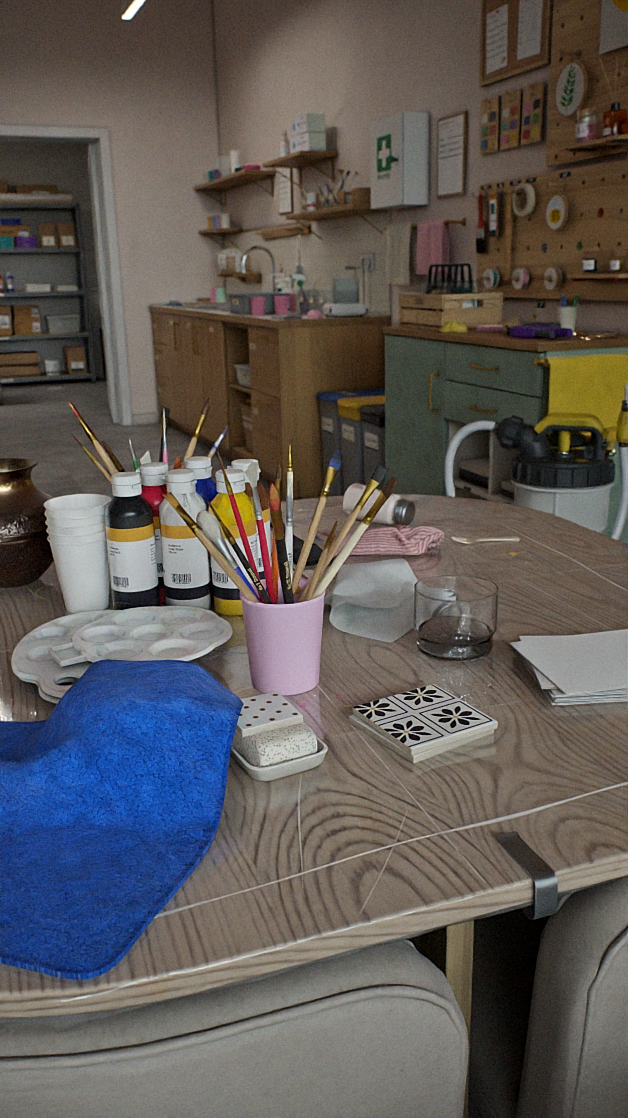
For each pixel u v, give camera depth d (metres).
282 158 5.242
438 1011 0.589
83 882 0.598
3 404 8.665
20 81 6.378
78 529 1.046
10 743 0.776
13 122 6.428
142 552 1.043
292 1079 0.560
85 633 0.955
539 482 2.512
